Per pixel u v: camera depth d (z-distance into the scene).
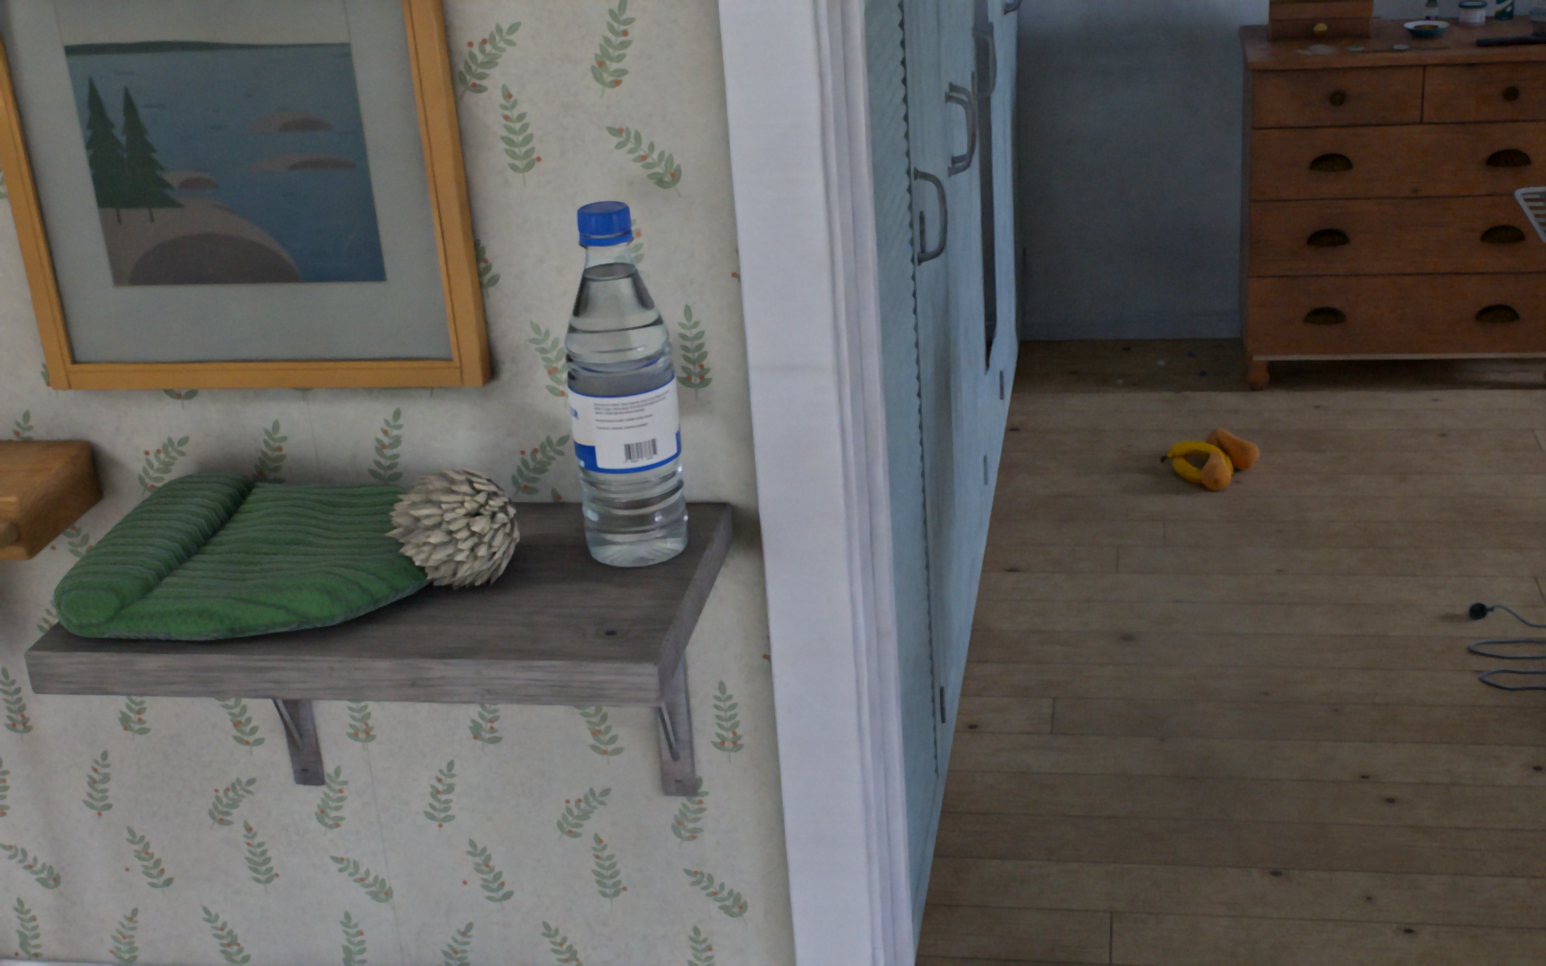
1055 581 4.214
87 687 1.161
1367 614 3.980
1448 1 5.106
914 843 2.925
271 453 1.333
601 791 1.395
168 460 1.349
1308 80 4.788
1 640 1.430
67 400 1.343
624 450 1.175
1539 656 3.767
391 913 1.468
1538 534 4.260
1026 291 5.592
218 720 1.426
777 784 1.369
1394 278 4.940
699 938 1.431
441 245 1.234
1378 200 4.872
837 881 1.378
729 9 1.154
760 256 1.209
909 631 2.861
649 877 1.417
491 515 1.177
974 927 3.116
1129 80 5.317
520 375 1.280
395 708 1.397
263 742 1.427
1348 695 3.693
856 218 1.257
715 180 1.208
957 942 3.084
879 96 2.532
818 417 1.244
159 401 1.332
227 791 1.450
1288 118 4.831
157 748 1.445
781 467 1.262
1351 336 5.015
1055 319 5.600
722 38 1.162
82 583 1.162
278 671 1.134
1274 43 4.956
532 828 1.418
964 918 3.139
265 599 1.148
